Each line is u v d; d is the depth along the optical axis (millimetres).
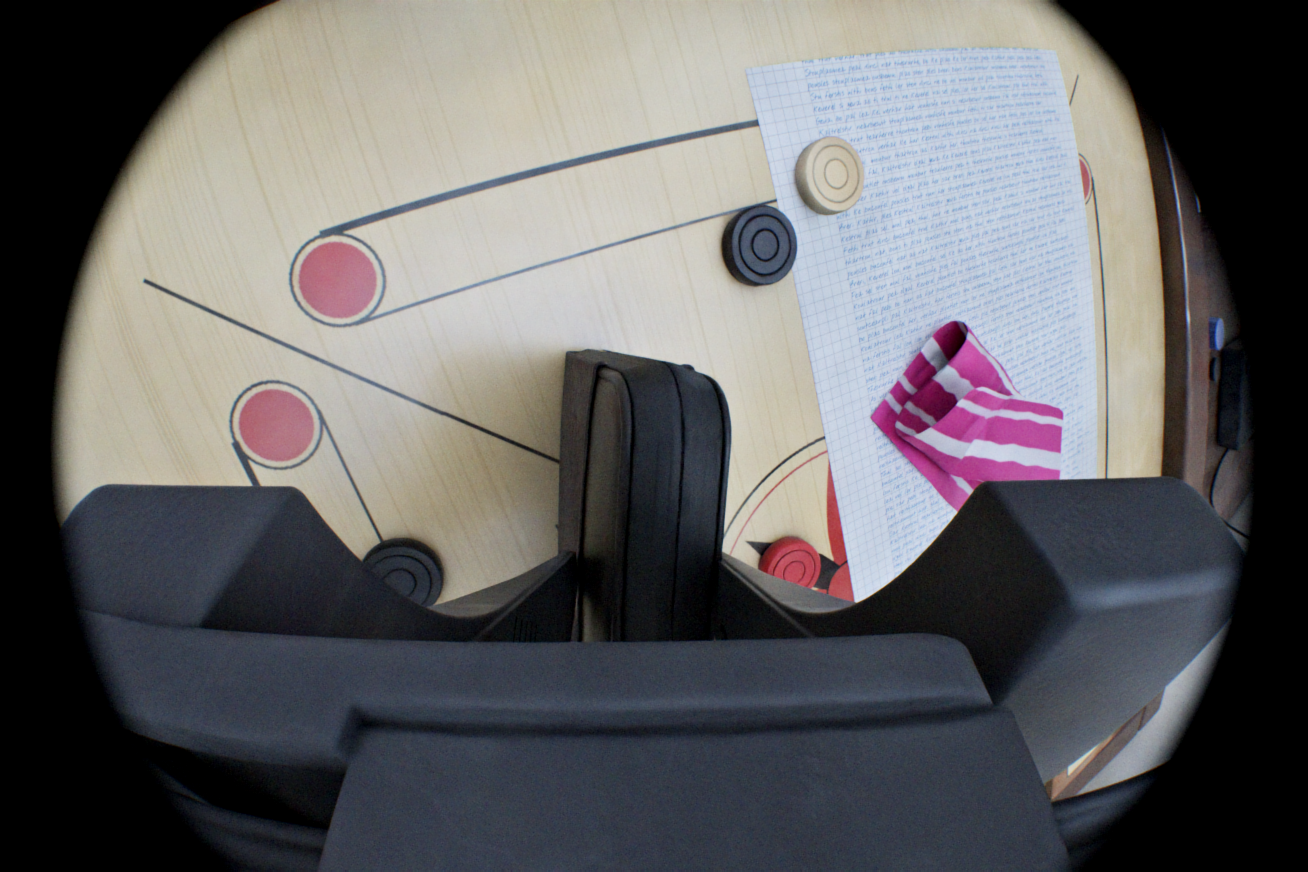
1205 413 334
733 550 240
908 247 234
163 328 151
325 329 168
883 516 265
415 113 162
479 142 171
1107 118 263
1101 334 295
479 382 189
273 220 156
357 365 174
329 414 175
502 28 164
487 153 172
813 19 197
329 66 150
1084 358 293
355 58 152
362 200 163
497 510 201
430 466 189
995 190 244
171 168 141
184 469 162
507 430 195
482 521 200
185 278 150
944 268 244
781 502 243
